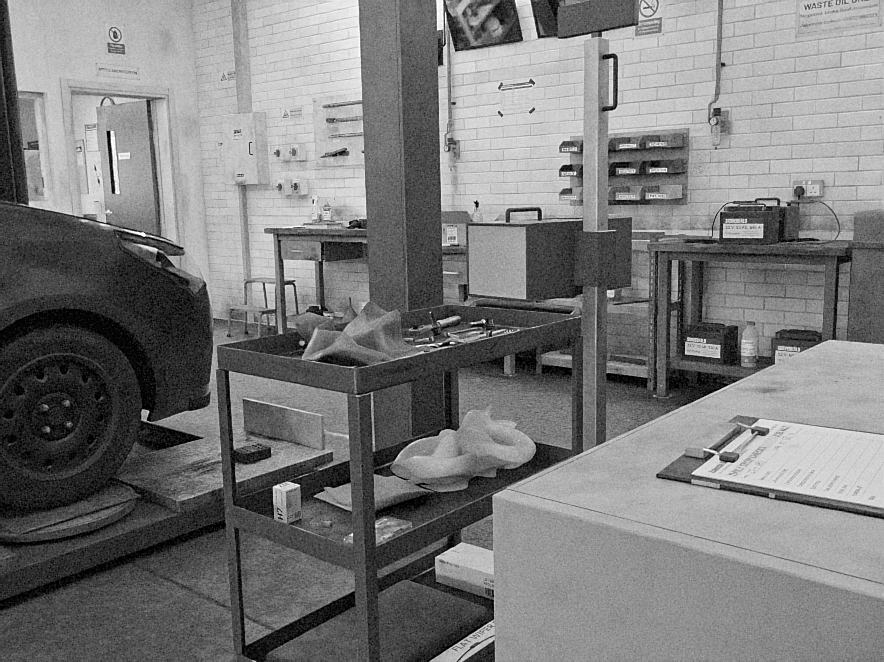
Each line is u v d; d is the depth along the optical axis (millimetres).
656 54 5079
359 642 1599
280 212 7470
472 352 1747
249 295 7860
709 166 4964
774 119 4698
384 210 2832
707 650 611
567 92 5494
